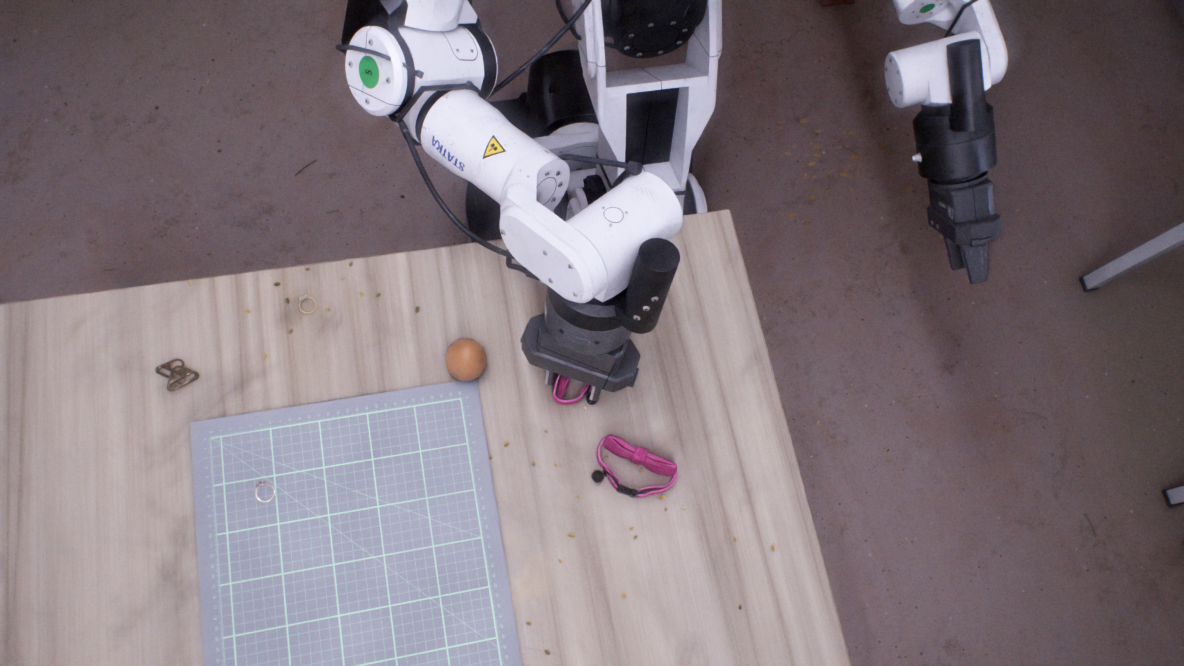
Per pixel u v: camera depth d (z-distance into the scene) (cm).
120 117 196.2
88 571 88.2
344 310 99.7
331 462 93.7
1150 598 185.2
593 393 95.8
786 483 98.6
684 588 93.7
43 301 96.5
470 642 89.4
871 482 187.0
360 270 101.5
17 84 196.2
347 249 191.7
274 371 96.6
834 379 193.8
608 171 125.7
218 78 201.9
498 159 78.2
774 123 213.8
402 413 96.2
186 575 89.0
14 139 191.9
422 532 92.4
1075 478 192.2
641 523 95.5
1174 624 184.0
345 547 91.1
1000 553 185.0
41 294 181.5
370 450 94.6
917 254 206.2
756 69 218.4
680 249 106.6
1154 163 221.8
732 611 93.5
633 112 120.0
